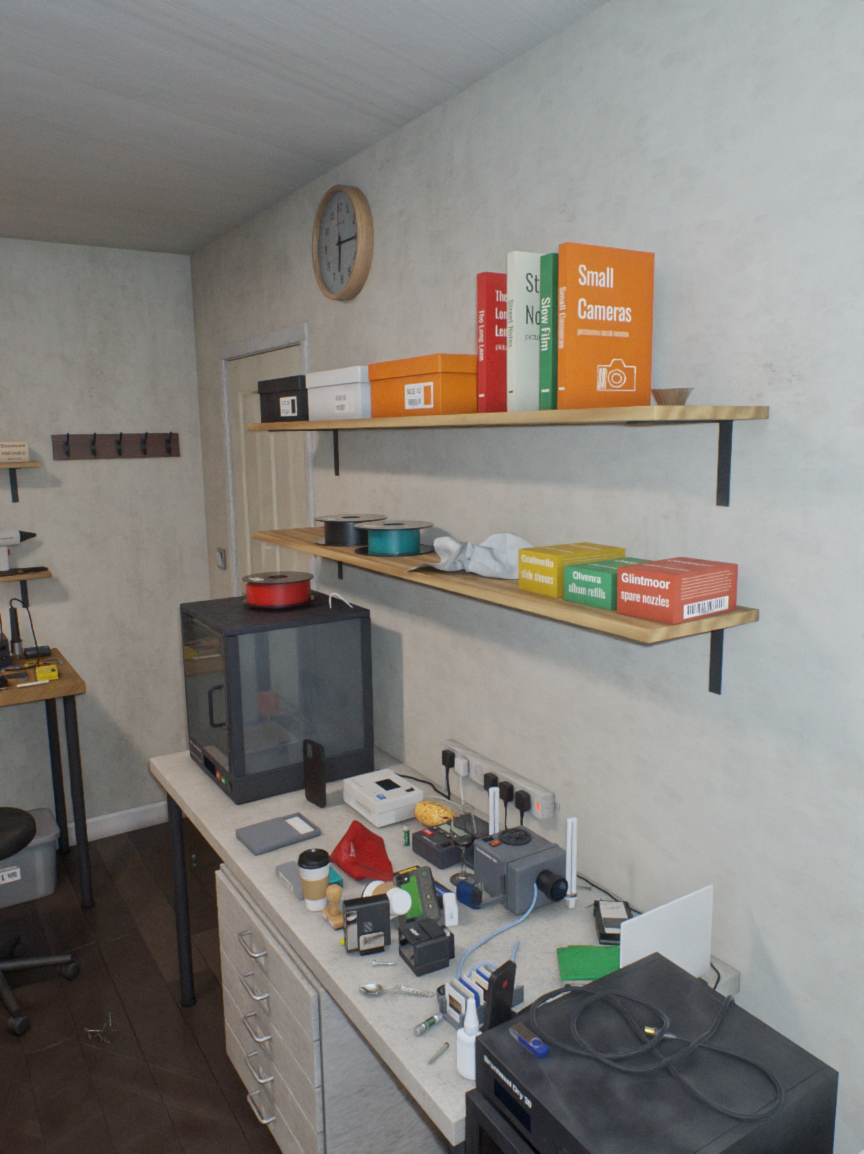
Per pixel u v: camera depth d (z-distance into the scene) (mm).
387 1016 1382
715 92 1345
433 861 1855
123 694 3678
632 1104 1014
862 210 1167
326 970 1503
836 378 1224
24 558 3399
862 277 1177
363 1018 1387
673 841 1586
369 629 2310
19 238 3228
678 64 1398
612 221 1556
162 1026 2514
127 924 3042
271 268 2878
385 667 2480
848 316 1199
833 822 1301
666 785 1587
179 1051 2411
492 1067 1103
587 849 1797
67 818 3623
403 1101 1881
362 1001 1419
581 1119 993
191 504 3725
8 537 3245
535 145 1710
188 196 2696
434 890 1683
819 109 1204
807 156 1226
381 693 2518
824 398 1242
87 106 1948
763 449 1338
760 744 1400
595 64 1552
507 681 1978
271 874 1833
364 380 1972
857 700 1247
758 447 1345
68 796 3613
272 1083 2002
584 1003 1183
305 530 2588
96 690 3616
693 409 1231
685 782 1546
